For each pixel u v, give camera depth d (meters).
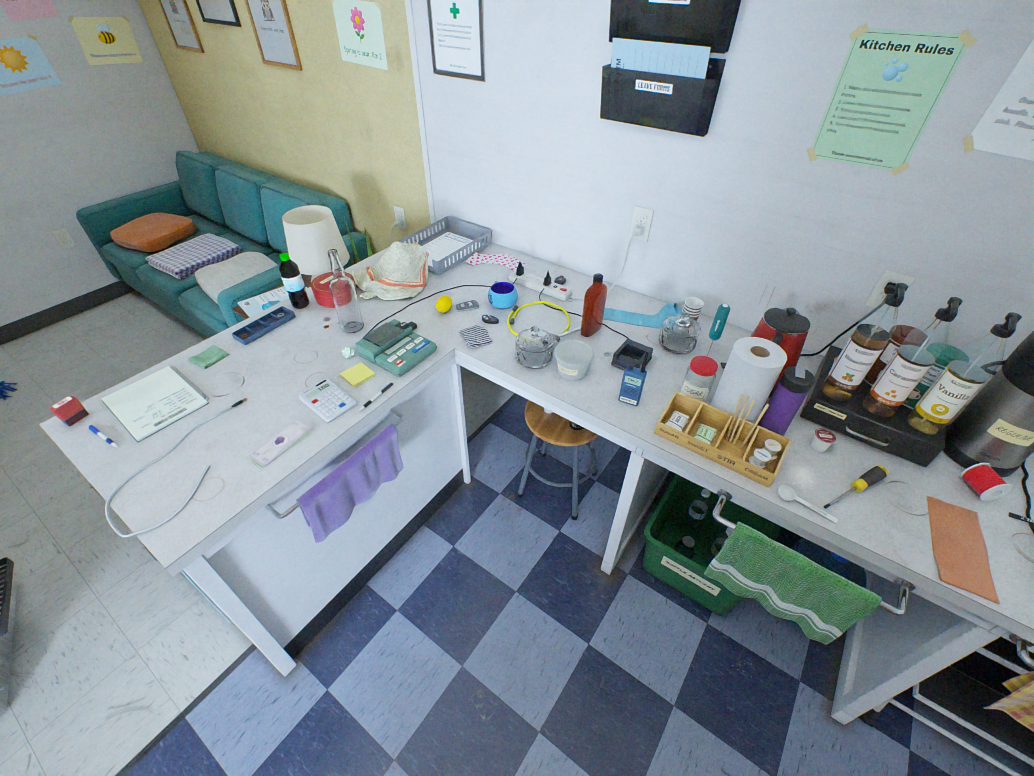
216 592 1.180
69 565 1.837
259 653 1.611
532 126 1.715
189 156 2.939
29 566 1.834
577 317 1.704
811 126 1.248
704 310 1.710
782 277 1.493
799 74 1.206
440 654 1.611
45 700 1.509
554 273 1.933
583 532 1.948
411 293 1.781
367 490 1.399
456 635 1.656
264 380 1.452
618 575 1.816
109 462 1.221
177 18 2.596
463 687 1.540
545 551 1.887
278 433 1.290
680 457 1.239
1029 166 1.060
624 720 1.476
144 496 1.146
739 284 1.585
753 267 1.529
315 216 2.024
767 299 1.557
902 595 1.043
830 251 1.377
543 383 1.446
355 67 2.053
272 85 2.444
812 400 1.290
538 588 1.778
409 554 1.875
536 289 1.826
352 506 1.395
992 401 1.128
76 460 1.225
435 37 1.746
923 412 1.170
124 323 3.011
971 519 1.103
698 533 1.942
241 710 1.491
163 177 3.175
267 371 1.483
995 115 1.048
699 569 1.575
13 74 2.472
